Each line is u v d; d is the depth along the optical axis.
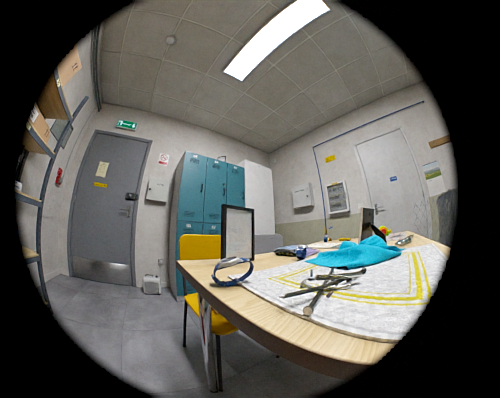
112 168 1.463
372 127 1.398
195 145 2.290
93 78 0.775
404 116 0.883
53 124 0.485
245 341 0.644
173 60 1.099
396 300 0.058
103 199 1.332
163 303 1.090
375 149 1.390
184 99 1.761
